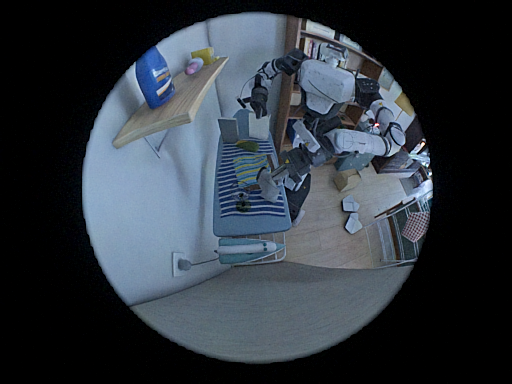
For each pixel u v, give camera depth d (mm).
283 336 91
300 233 1381
